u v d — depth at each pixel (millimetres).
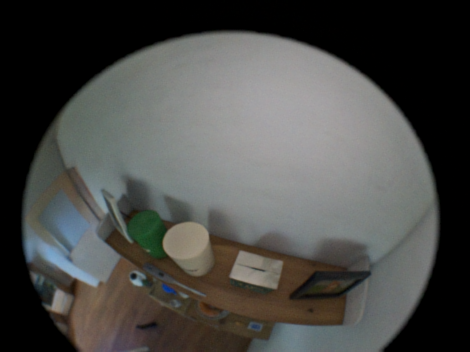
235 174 239
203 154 225
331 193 192
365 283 209
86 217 1218
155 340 1085
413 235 107
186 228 288
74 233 1018
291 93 97
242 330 773
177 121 179
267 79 89
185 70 88
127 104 145
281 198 245
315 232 276
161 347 1016
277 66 64
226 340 1218
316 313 245
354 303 209
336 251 295
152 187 356
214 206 329
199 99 138
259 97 118
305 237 301
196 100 140
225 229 391
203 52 53
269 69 73
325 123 113
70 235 942
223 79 102
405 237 139
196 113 161
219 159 224
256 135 169
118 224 411
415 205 82
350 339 157
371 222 185
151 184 346
